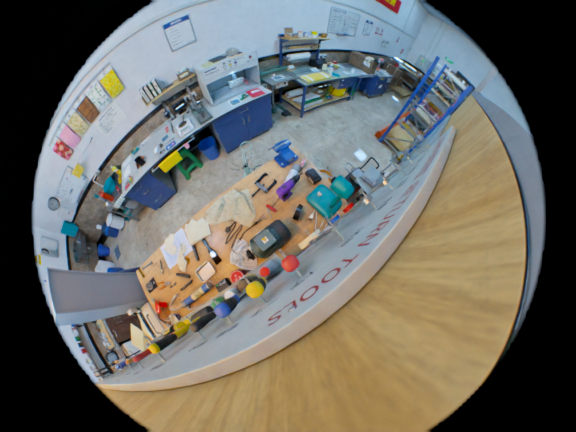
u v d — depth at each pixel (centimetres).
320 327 11.2
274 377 7.2
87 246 109.8
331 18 98.8
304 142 228.4
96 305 33.2
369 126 249.0
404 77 329.4
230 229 104.4
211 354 12.6
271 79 157.5
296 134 232.4
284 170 117.8
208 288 89.4
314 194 109.6
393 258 12.7
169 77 95.6
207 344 18.1
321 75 175.3
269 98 165.4
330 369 5.8
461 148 13.9
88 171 79.8
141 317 81.7
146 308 86.4
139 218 188.2
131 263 167.8
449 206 9.7
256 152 220.8
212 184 205.9
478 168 7.2
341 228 50.9
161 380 7.4
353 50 188.4
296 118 243.1
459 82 70.4
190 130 134.6
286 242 104.3
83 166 67.5
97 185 105.7
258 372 8.6
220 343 15.6
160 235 183.8
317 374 5.8
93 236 134.5
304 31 121.8
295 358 8.6
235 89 153.3
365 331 7.2
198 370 9.1
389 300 8.2
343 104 263.4
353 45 175.2
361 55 175.1
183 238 101.8
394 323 6.0
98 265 124.1
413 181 21.5
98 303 35.9
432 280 6.1
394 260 12.2
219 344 15.4
